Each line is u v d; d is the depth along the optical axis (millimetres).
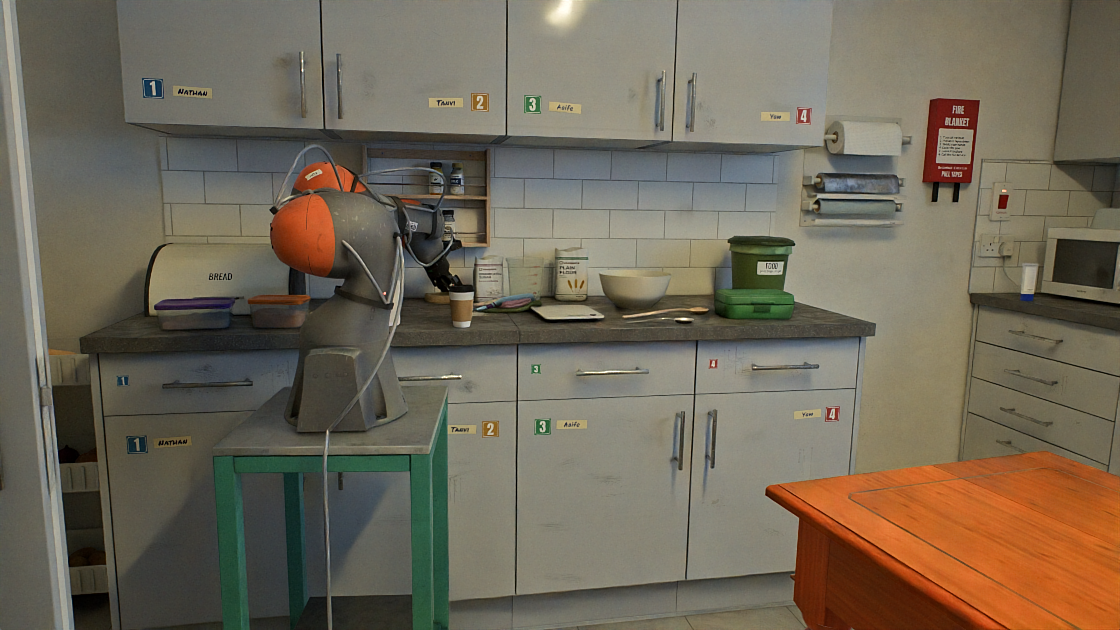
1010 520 1086
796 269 2657
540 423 1931
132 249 2220
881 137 2504
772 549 2130
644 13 2080
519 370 1898
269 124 1935
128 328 1769
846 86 2583
